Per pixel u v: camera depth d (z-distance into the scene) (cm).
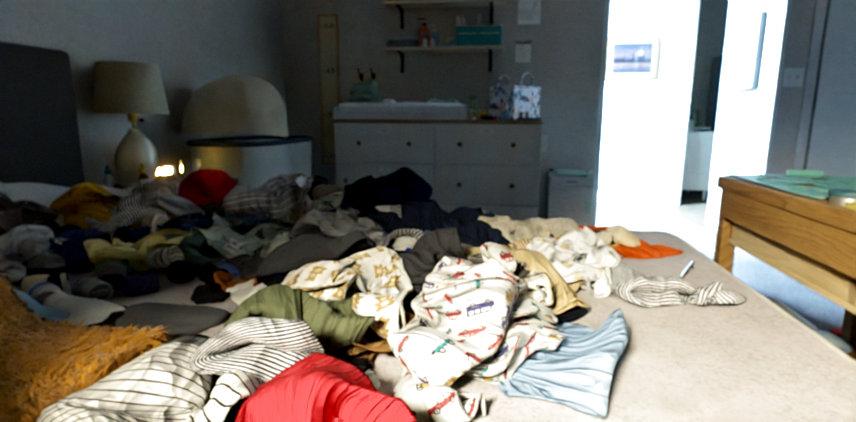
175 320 74.9
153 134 228.2
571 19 322.5
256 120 231.9
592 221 344.0
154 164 195.5
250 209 127.6
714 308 84.1
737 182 127.5
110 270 90.6
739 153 361.3
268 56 334.6
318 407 42.8
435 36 328.9
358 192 139.6
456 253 86.9
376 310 65.9
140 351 61.6
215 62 274.5
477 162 297.5
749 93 349.3
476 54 335.9
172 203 129.1
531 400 56.6
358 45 347.3
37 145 160.9
